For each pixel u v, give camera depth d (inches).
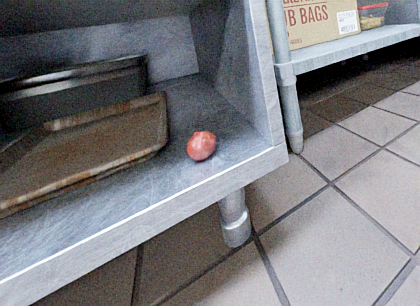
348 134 21.75
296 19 27.09
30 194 8.87
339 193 15.12
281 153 11.20
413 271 10.05
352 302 9.31
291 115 19.43
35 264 6.78
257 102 11.98
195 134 10.99
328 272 10.51
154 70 31.45
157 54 31.70
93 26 28.21
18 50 24.84
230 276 11.02
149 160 11.58
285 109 19.58
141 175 10.39
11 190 10.70
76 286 11.68
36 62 25.53
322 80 40.33
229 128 13.78
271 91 11.03
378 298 9.36
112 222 7.90
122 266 12.35
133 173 10.65
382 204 13.63
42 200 9.42
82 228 7.84
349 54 23.04
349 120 24.43
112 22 27.60
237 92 15.47
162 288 10.95
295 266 10.99
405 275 10.06
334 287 9.91
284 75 18.98
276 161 11.05
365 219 12.84
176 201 8.75
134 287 11.33
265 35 10.95
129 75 23.77
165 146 12.79
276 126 11.11
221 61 18.48
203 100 20.18
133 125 16.58
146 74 30.95
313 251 11.55
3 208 8.50
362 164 17.34
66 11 15.45
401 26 33.49
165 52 32.22
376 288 9.65
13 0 10.53
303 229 12.83
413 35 29.17
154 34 31.59
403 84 32.33
